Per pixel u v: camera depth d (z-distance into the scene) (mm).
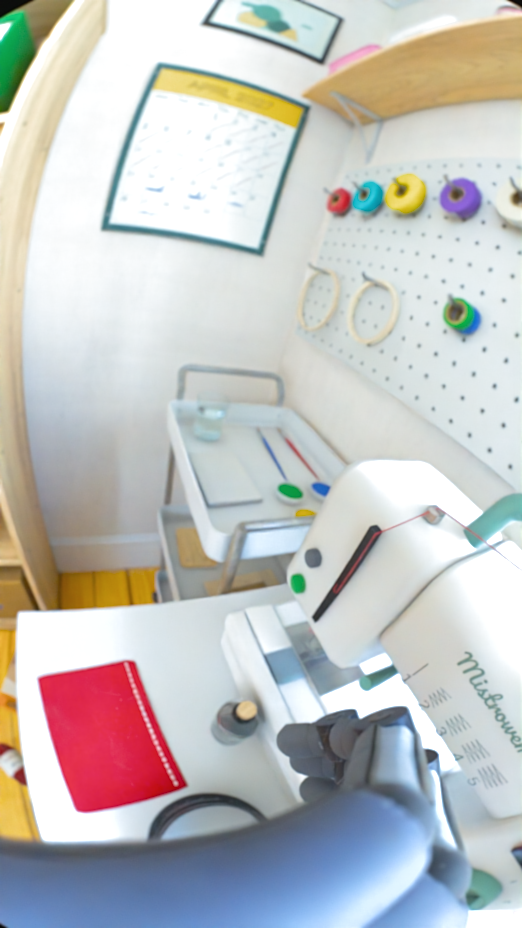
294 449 770
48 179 420
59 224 507
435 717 131
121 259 629
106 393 824
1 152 201
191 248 679
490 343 381
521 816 62
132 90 337
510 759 85
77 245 560
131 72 294
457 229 386
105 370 785
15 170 269
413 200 403
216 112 447
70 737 207
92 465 934
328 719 72
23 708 210
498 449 386
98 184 484
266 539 453
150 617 362
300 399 886
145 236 616
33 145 276
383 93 343
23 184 326
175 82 353
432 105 324
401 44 163
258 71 381
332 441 766
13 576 732
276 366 985
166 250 659
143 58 271
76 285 620
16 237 402
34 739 189
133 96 351
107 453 933
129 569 1241
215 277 750
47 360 696
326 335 734
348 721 65
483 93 209
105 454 932
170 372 867
